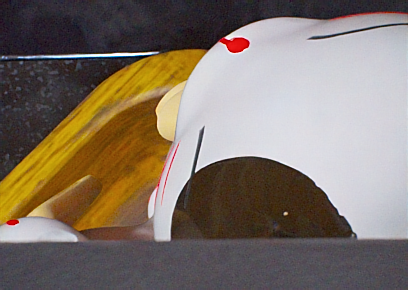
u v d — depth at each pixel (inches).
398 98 4.70
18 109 22.64
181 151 5.46
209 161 5.09
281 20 5.82
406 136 4.62
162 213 5.49
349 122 4.67
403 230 4.70
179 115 5.83
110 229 6.65
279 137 4.79
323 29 5.43
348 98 4.74
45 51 23.20
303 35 5.47
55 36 23.34
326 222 4.58
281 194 4.67
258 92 5.12
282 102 4.91
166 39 23.04
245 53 5.58
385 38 5.06
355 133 4.64
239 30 5.84
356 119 4.67
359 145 4.62
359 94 4.74
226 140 5.05
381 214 4.63
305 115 4.77
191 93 5.76
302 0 23.15
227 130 5.09
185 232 5.17
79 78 22.83
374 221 4.63
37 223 5.48
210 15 23.20
